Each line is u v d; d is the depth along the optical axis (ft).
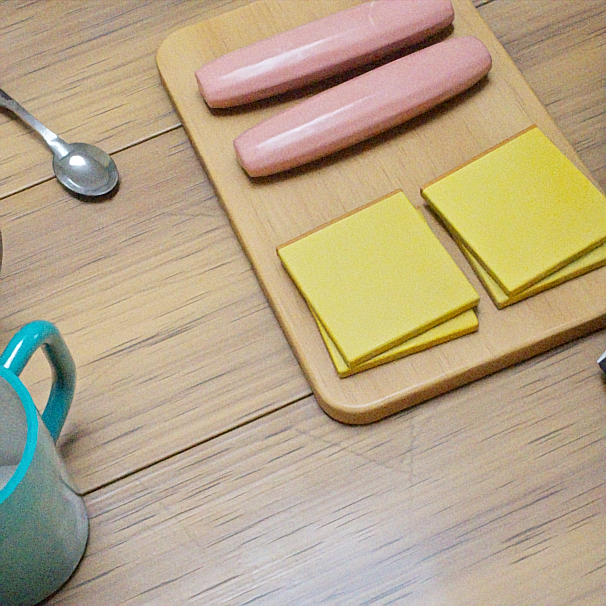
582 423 1.951
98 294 2.151
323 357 1.990
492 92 2.230
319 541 1.891
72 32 2.467
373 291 1.989
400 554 1.870
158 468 1.975
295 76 2.213
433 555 1.864
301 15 2.364
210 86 2.213
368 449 1.960
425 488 1.919
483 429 1.960
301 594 1.852
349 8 2.273
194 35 2.363
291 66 2.207
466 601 1.825
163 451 1.990
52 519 1.751
